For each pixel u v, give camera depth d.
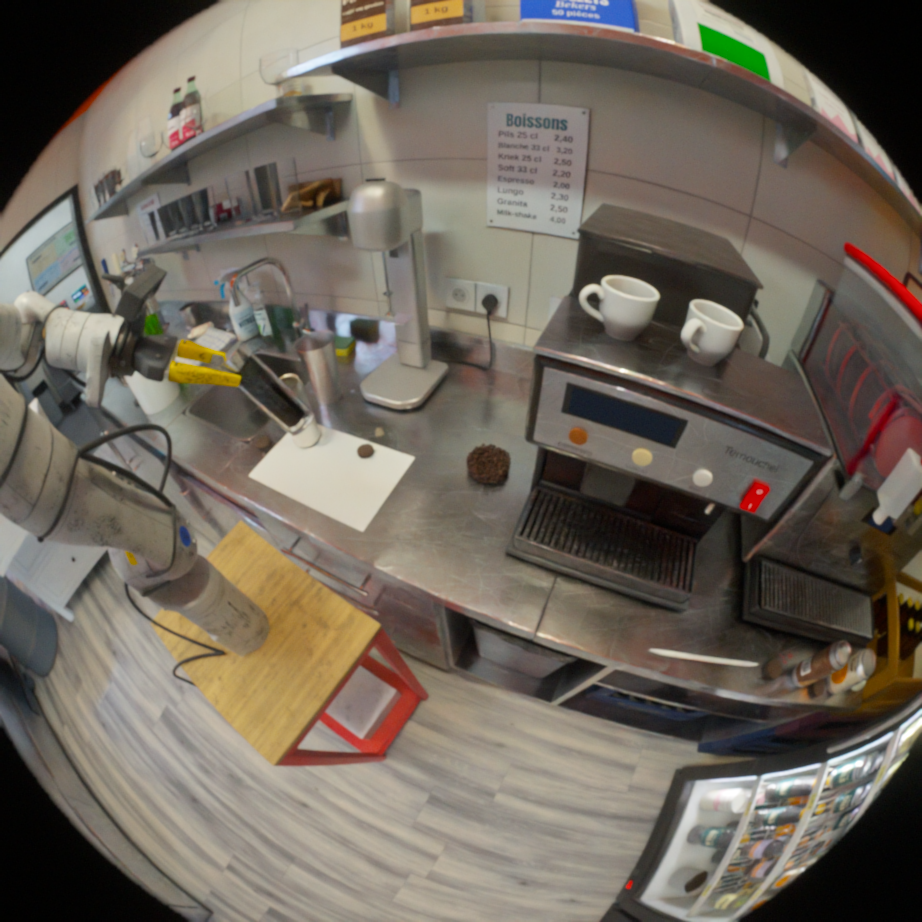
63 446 0.189
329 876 0.741
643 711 1.049
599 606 0.597
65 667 1.065
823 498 0.425
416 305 0.847
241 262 1.125
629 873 0.717
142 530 0.294
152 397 0.935
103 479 0.244
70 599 1.349
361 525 0.710
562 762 1.080
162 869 0.453
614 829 0.871
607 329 0.377
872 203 0.252
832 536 0.454
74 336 0.252
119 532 0.259
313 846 0.828
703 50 0.184
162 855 0.542
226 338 1.218
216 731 1.089
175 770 0.921
